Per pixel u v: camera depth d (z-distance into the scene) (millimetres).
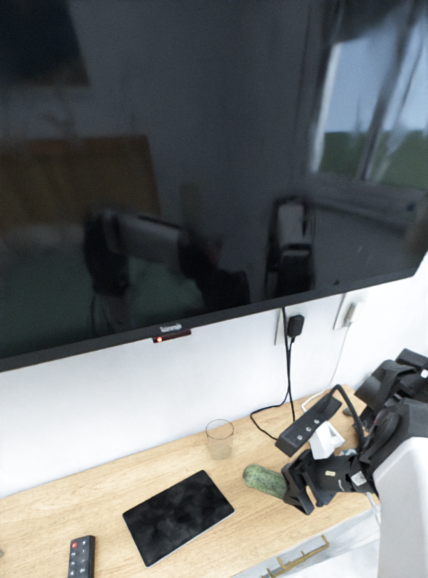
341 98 203
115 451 614
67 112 158
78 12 136
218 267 265
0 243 189
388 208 290
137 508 532
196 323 305
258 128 197
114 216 203
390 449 180
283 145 211
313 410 294
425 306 665
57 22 135
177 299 273
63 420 482
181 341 453
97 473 596
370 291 535
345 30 177
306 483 345
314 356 639
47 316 237
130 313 265
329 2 165
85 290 233
